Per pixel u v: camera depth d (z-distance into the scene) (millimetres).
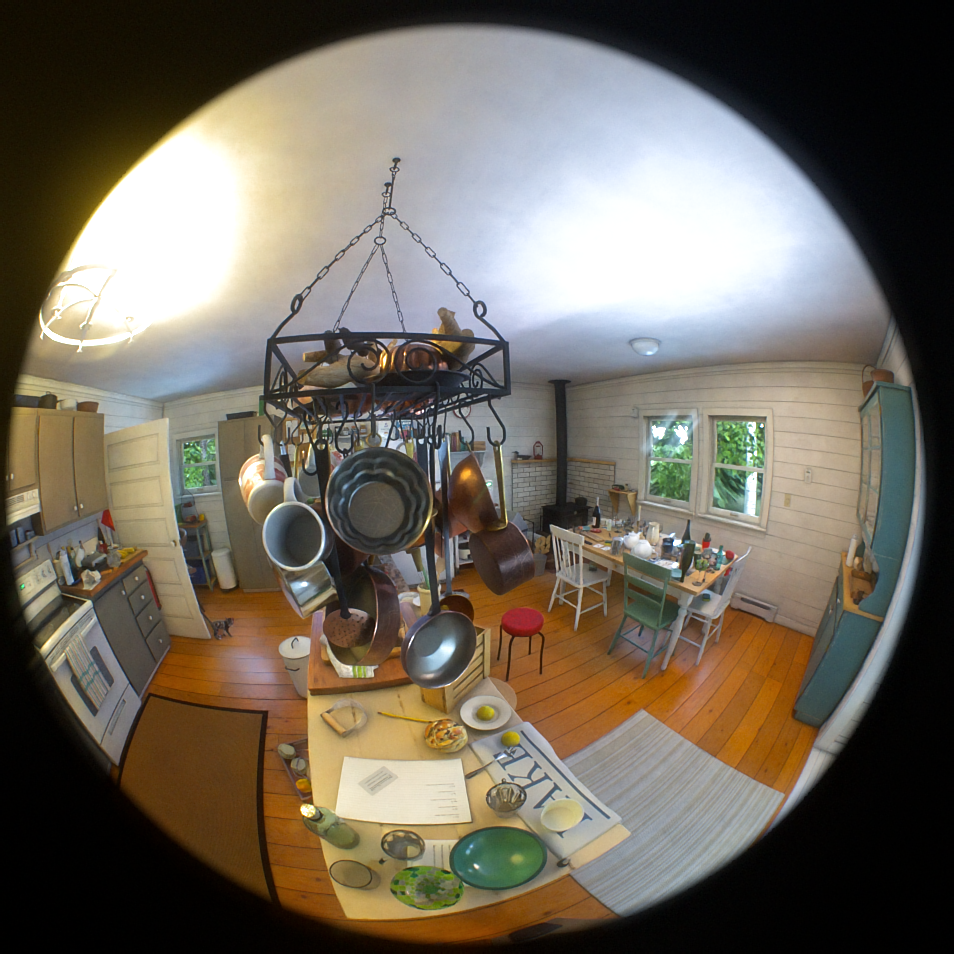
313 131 260
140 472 1499
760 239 403
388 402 698
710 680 1344
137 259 327
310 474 560
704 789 518
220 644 1858
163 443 1585
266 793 661
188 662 1452
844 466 933
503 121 320
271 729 1165
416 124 326
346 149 375
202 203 322
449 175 562
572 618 2628
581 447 4487
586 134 317
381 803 373
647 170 385
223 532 3048
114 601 875
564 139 359
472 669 811
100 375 889
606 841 216
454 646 664
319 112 195
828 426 1077
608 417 3891
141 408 1941
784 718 585
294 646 1574
